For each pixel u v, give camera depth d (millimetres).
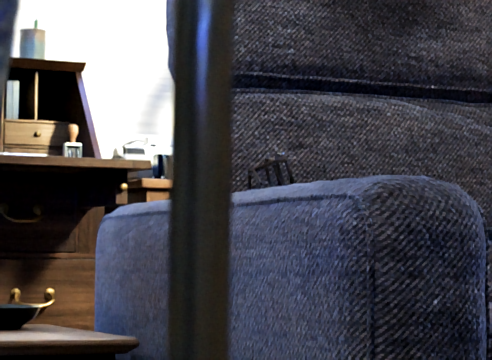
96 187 3200
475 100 2069
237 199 1456
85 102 3477
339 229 1207
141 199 3378
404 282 1173
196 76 290
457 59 2035
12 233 3239
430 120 2004
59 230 3288
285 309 1289
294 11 1933
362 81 1972
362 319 1179
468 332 1194
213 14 292
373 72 1976
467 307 1194
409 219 1180
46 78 3677
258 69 1906
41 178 3277
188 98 290
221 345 289
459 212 1202
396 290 1172
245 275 1371
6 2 315
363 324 1178
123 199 3077
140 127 3882
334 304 1205
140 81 3891
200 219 288
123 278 1699
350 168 1922
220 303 289
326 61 1943
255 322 1345
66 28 3808
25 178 3260
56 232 3284
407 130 1978
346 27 1961
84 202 3280
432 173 1978
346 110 1946
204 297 287
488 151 2038
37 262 3260
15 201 3246
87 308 3305
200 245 288
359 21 1972
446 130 2009
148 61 3905
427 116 2005
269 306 1320
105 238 1787
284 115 1906
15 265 3237
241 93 1902
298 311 1264
